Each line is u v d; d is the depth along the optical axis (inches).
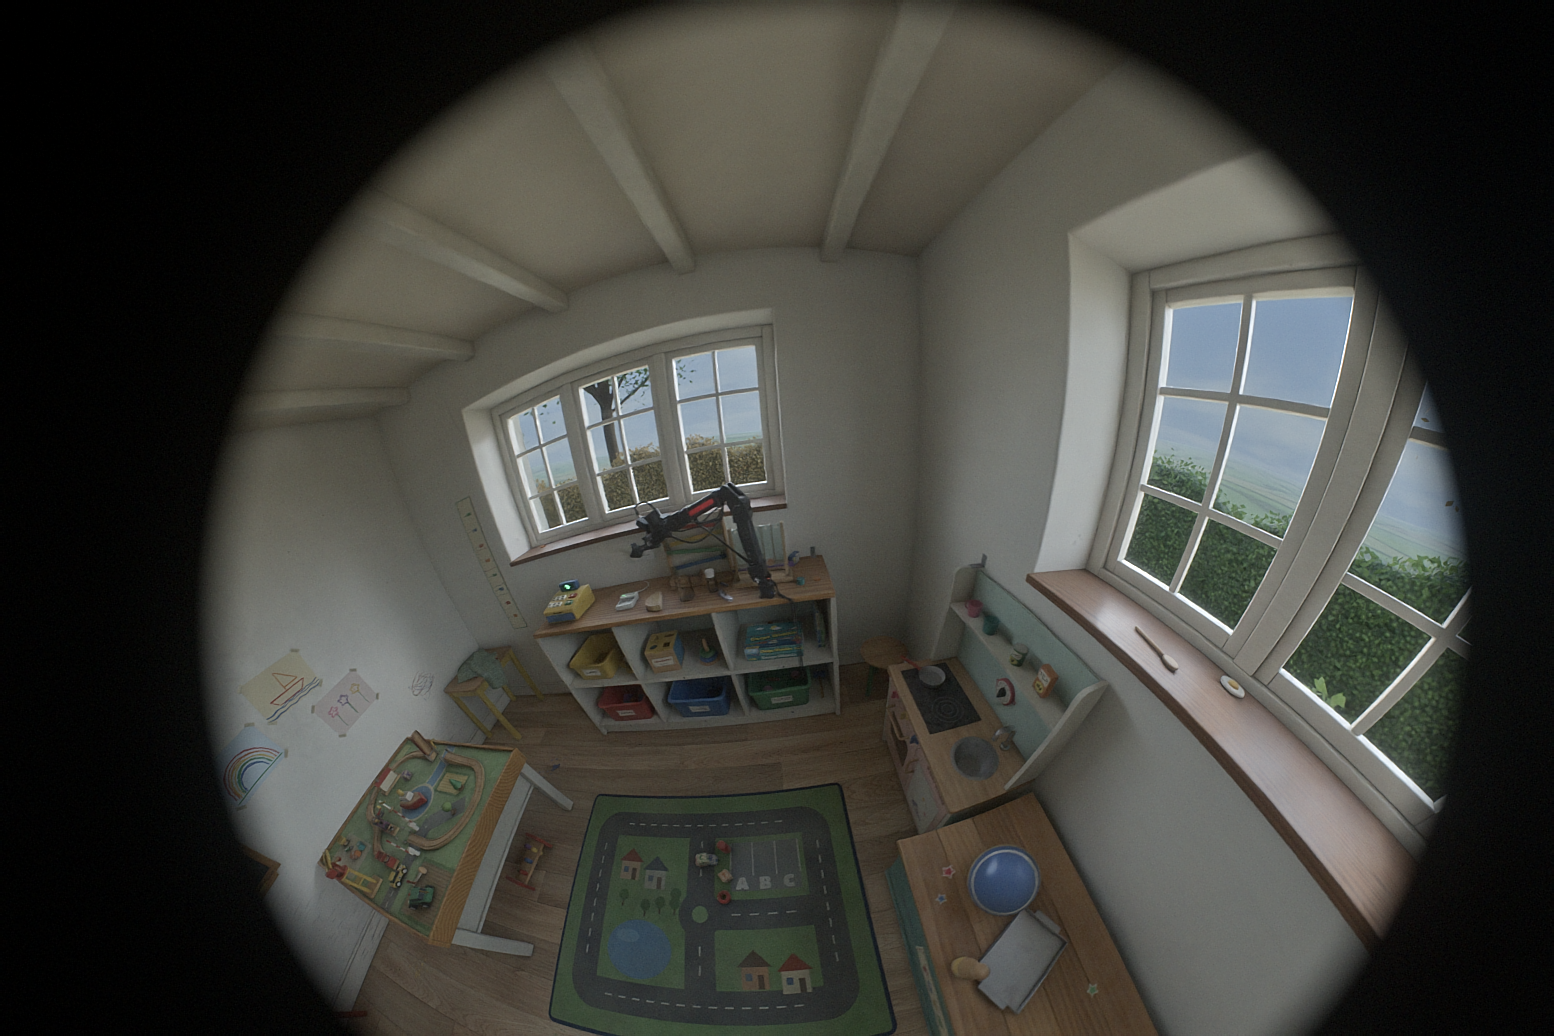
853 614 69.37
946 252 23.83
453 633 44.46
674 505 56.99
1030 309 17.70
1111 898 15.00
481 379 24.78
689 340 39.15
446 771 24.50
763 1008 19.30
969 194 14.37
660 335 35.01
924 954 19.37
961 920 17.87
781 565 50.52
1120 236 7.58
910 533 60.66
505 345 23.54
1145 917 10.93
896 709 45.94
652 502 55.68
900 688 42.46
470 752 28.96
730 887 33.86
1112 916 14.10
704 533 48.13
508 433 37.55
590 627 41.66
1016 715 32.50
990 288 20.83
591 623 42.09
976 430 33.40
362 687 18.28
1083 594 24.96
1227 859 6.74
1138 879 13.04
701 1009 18.07
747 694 61.09
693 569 52.41
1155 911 10.32
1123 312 13.52
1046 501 25.14
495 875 19.69
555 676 63.90
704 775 51.00
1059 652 25.13
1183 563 17.78
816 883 35.07
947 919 18.19
